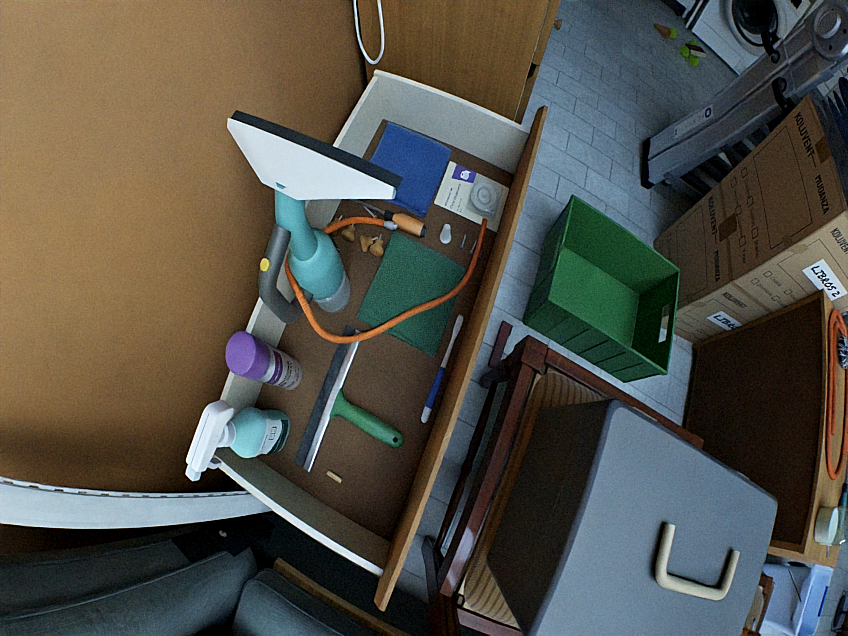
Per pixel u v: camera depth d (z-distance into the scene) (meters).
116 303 0.348
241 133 0.378
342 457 0.603
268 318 0.577
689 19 1.293
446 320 0.643
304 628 0.438
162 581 0.325
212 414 0.371
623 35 1.263
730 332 0.745
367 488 0.591
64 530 0.283
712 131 0.675
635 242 0.793
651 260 0.806
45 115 0.160
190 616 0.347
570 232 0.926
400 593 0.753
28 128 0.145
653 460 0.254
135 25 0.220
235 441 0.431
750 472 0.519
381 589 0.405
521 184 0.516
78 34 0.157
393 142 0.722
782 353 0.505
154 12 0.234
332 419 0.617
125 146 0.284
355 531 0.539
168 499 0.388
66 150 0.203
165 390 0.502
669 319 0.755
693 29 1.306
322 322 0.653
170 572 0.348
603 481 0.253
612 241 0.848
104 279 0.317
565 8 1.285
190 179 0.418
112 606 0.224
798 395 0.420
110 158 0.269
